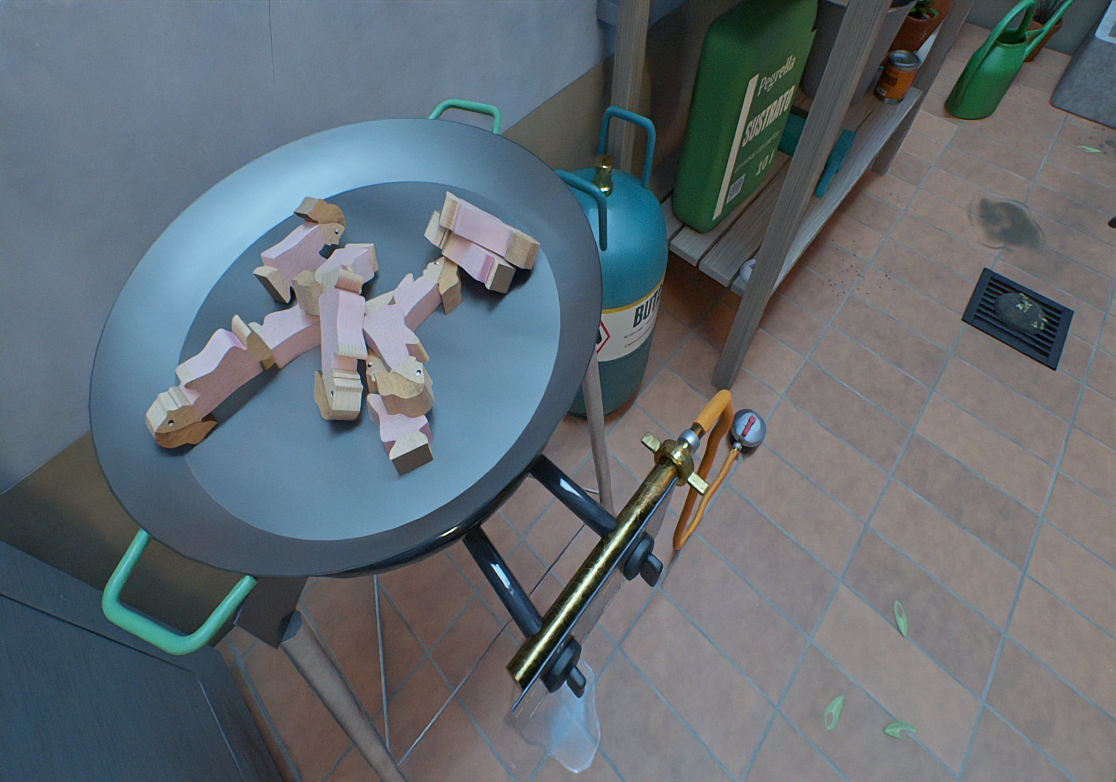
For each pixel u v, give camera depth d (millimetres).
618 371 1083
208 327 424
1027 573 1025
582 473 1171
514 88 915
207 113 574
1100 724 892
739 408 1246
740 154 1066
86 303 571
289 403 382
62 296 552
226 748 728
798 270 1478
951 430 1196
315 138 497
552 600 1029
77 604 620
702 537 1085
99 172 526
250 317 428
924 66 1464
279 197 489
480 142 493
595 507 386
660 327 1386
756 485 1141
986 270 1446
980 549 1053
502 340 406
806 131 806
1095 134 1765
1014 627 975
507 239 420
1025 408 1220
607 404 1161
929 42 1678
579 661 970
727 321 1389
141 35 501
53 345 566
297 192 496
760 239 1192
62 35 460
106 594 275
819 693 930
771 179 1326
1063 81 1817
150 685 653
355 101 700
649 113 1317
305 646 374
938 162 1714
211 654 889
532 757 894
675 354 1337
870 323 1369
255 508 339
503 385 384
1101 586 1008
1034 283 1423
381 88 720
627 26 942
